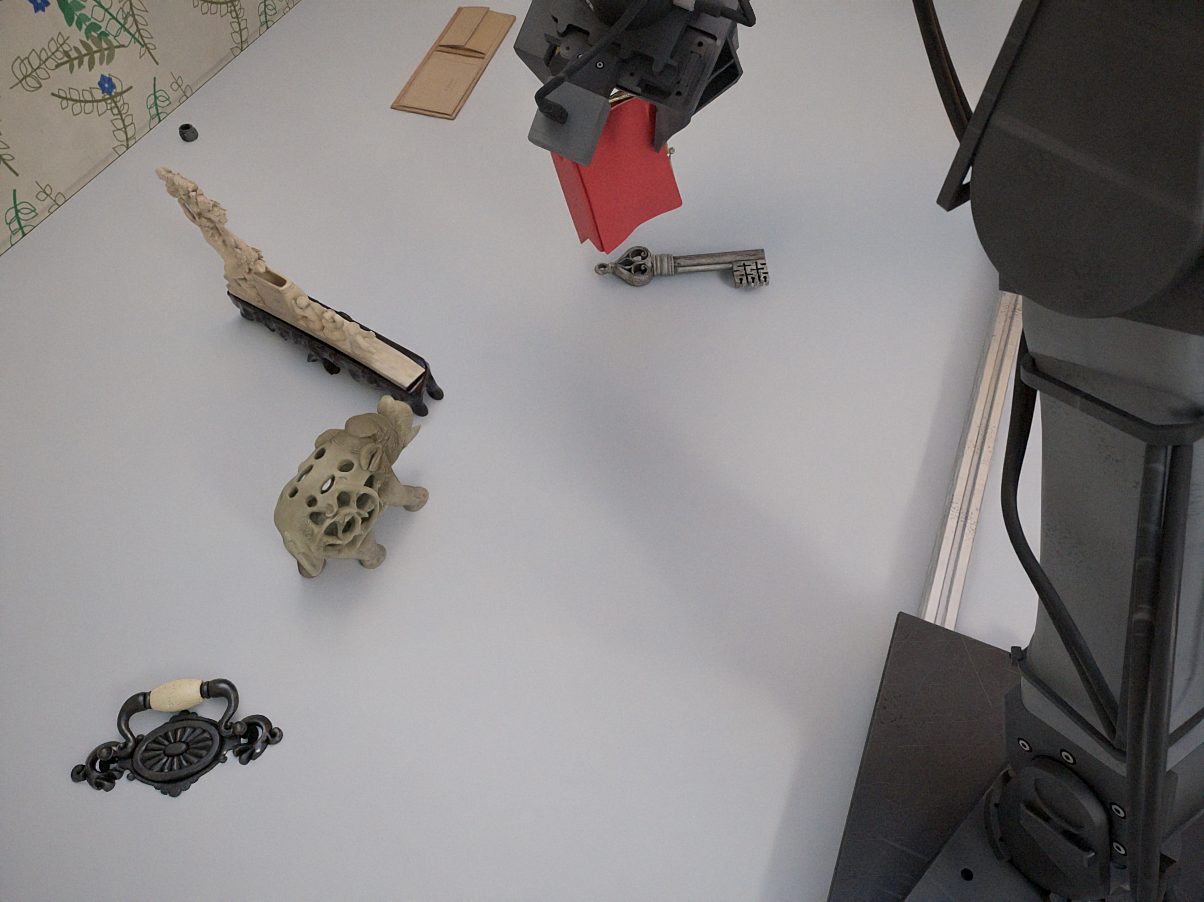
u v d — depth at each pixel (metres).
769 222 0.761
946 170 0.796
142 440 0.636
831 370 0.665
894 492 0.603
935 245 0.741
